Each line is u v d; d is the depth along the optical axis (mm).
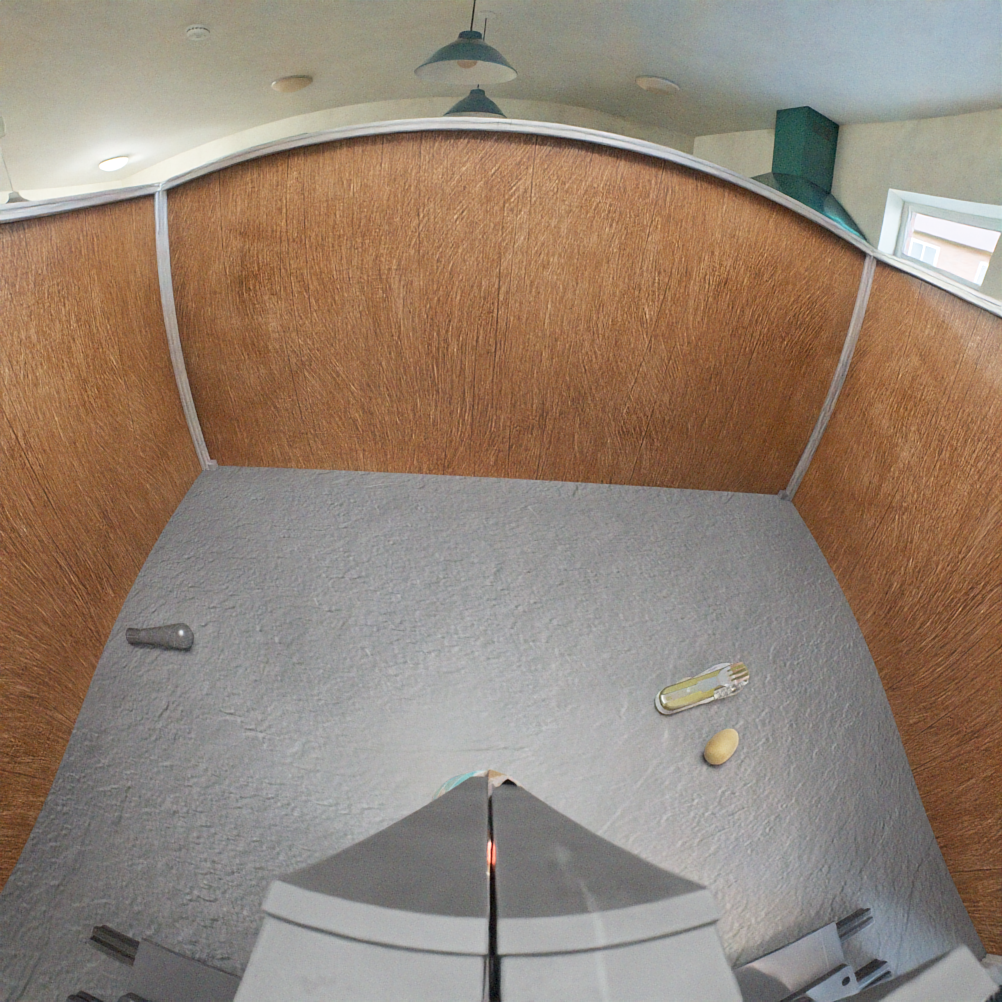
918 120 628
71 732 284
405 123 413
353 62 1450
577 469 836
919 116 606
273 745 402
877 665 498
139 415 544
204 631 506
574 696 510
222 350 642
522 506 789
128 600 504
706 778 406
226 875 238
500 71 791
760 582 674
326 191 487
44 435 303
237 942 175
